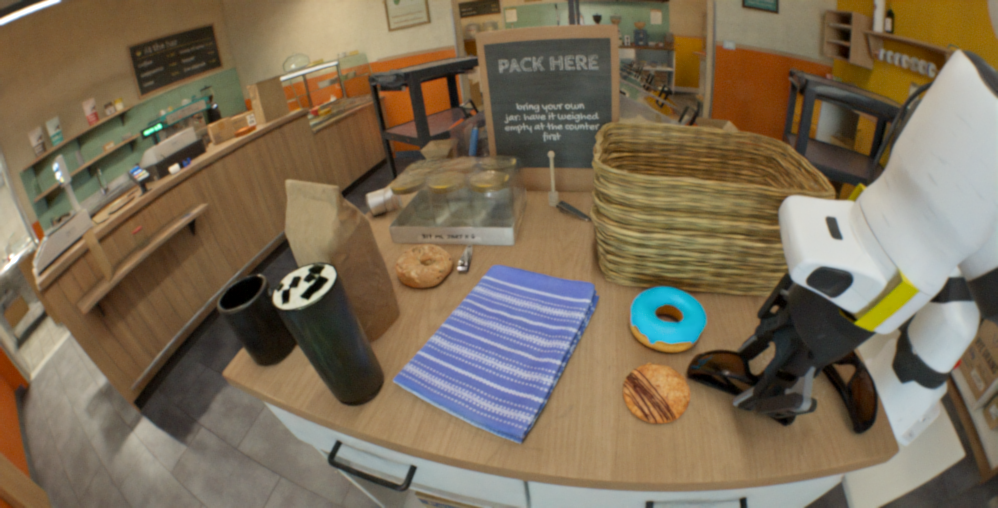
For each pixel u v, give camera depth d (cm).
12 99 84.5
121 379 108.4
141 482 85.1
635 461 28.0
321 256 37.5
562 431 31.9
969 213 6.6
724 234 38.2
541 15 592.4
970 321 16.9
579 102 63.5
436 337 42.8
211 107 319.5
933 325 22.6
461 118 224.2
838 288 14.9
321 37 323.4
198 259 165.7
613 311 44.7
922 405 23.2
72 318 84.1
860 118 141.5
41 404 100.4
